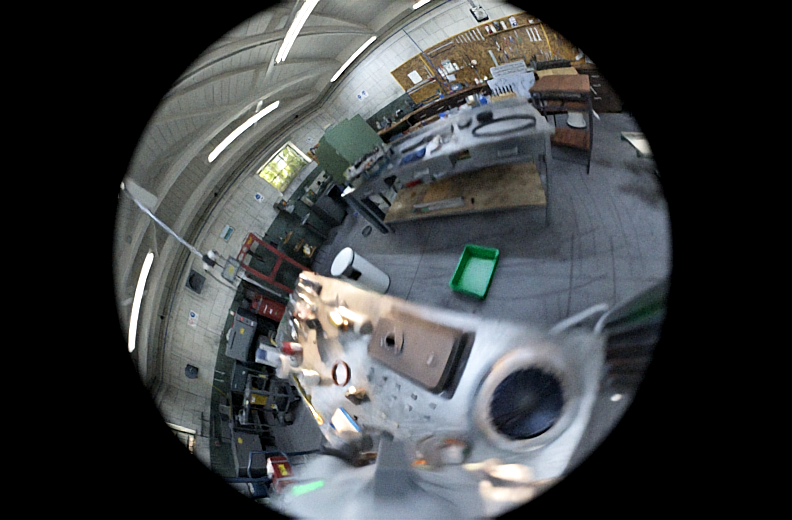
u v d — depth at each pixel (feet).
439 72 6.018
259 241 8.322
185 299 5.001
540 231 3.421
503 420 0.593
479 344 1.123
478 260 4.345
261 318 9.051
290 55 3.846
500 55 3.476
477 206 4.233
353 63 6.686
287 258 9.767
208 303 6.361
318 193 11.313
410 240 6.570
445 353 1.062
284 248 10.725
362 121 6.393
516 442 0.423
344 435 0.250
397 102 9.567
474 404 0.799
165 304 3.653
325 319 2.591
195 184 5.199
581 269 2.271
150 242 2.886
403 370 1.171
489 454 0.508
